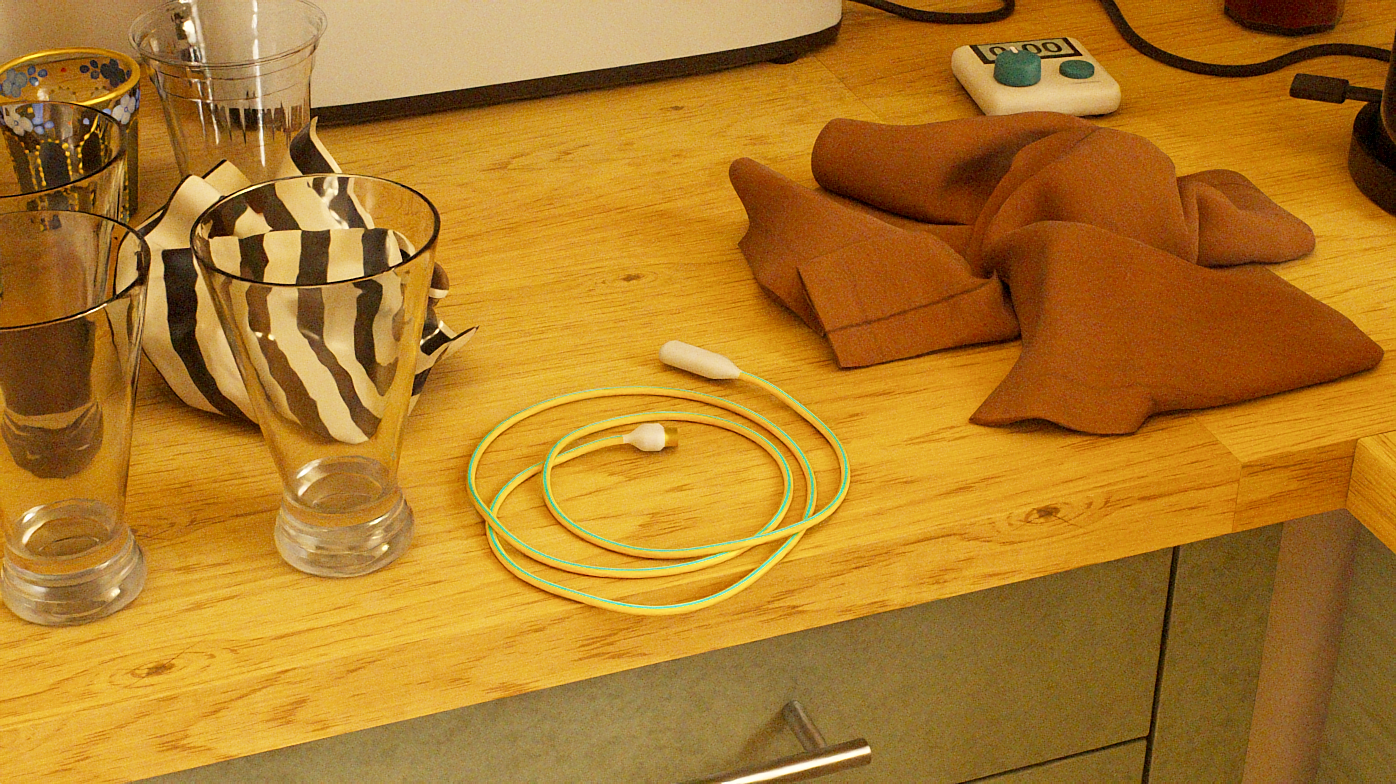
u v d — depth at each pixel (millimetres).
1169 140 1272
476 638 890
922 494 967
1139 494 976
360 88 1271
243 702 866
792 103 1315
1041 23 1420
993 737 1077
